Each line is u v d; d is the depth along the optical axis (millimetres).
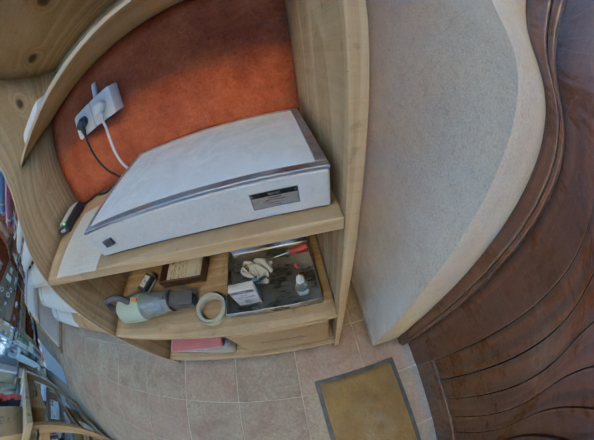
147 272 700
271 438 616
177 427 599
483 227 262
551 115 81
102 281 528
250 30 295
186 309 588
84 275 245
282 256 696
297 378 813
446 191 282
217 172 248
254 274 632
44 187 224
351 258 334
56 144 245
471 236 272
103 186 455
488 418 233
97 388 586
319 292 594
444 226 304
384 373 772
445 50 167
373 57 352
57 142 244
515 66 69
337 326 632
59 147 265
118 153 407
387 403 675
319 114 269
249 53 336
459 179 246
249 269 649
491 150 173
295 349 822
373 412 658
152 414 618
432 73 218
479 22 65
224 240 257
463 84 173
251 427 653
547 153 134
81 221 364
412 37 212
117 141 382
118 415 501
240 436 616
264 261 647
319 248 691
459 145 226
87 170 392
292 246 720
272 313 567
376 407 671
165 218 235
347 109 162
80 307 374
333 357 865
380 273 655
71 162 339
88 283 449
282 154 258
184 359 795
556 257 161
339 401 715
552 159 126
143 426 530
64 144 277
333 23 120
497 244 297
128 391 681
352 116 165
